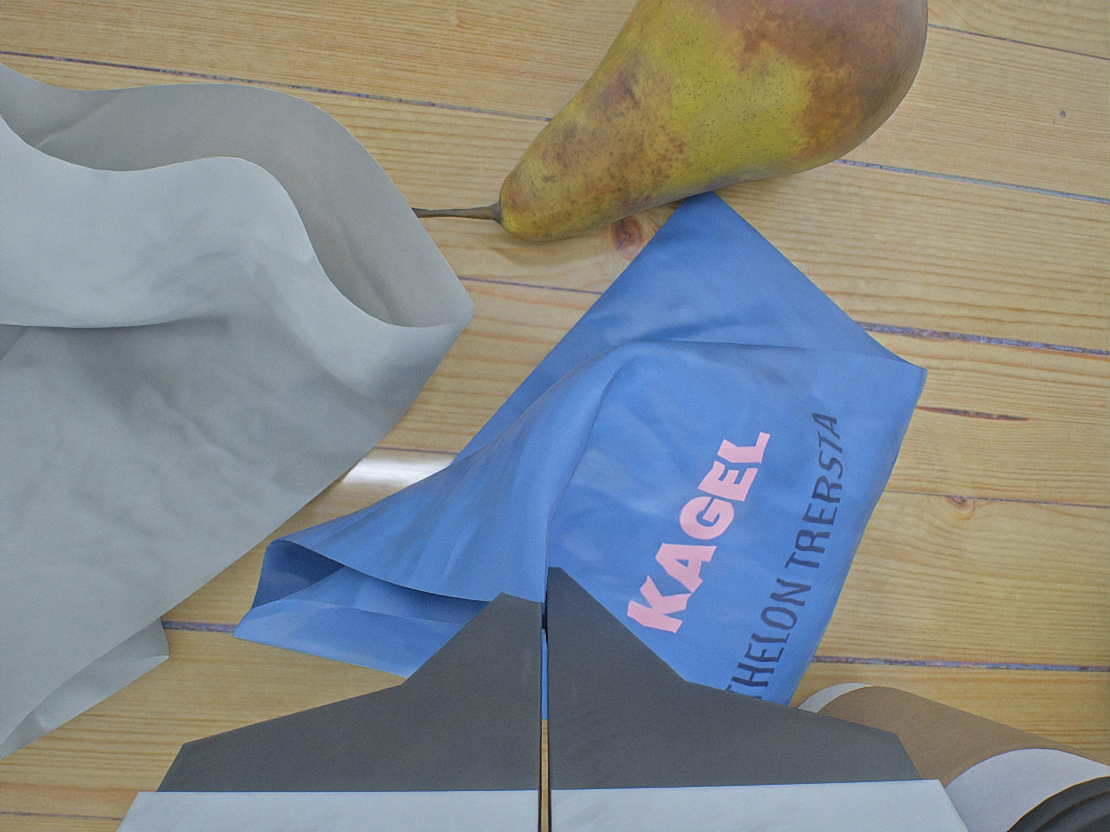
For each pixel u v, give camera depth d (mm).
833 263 220
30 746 182
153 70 199
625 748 75
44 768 182
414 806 65
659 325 204
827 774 72
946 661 215
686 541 172
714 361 162
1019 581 220
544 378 202
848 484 178
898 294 222
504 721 79
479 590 120
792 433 167
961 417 222
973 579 218
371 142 205
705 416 155
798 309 213
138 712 186
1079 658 221
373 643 170
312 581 192
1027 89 233
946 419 221
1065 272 230
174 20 200
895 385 195
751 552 172
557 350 204
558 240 210
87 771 183
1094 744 219
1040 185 231
